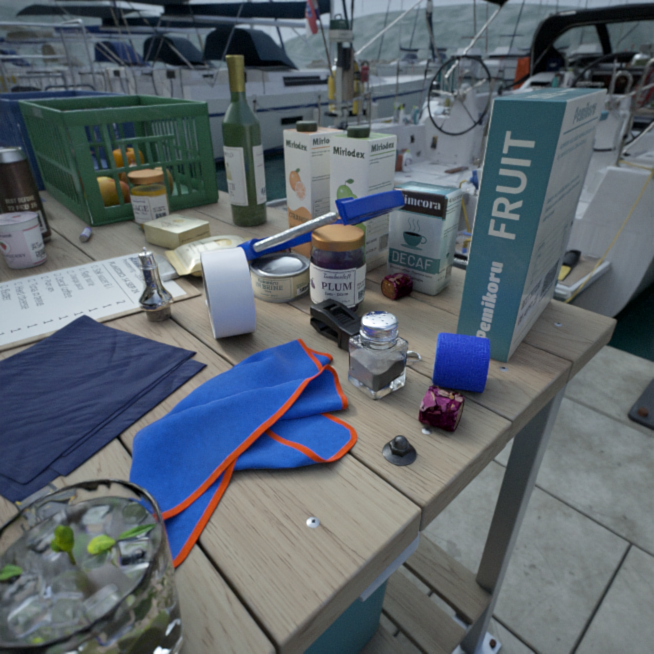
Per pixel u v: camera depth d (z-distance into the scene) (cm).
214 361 52.0
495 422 42.8
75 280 70.7
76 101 117.3
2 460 39.0
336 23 463.3
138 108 91.6
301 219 77.0
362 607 70.4
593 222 369.2
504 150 42.0
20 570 22.6
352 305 59.2
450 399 41.3
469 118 544.5
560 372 49.5
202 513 34.3
